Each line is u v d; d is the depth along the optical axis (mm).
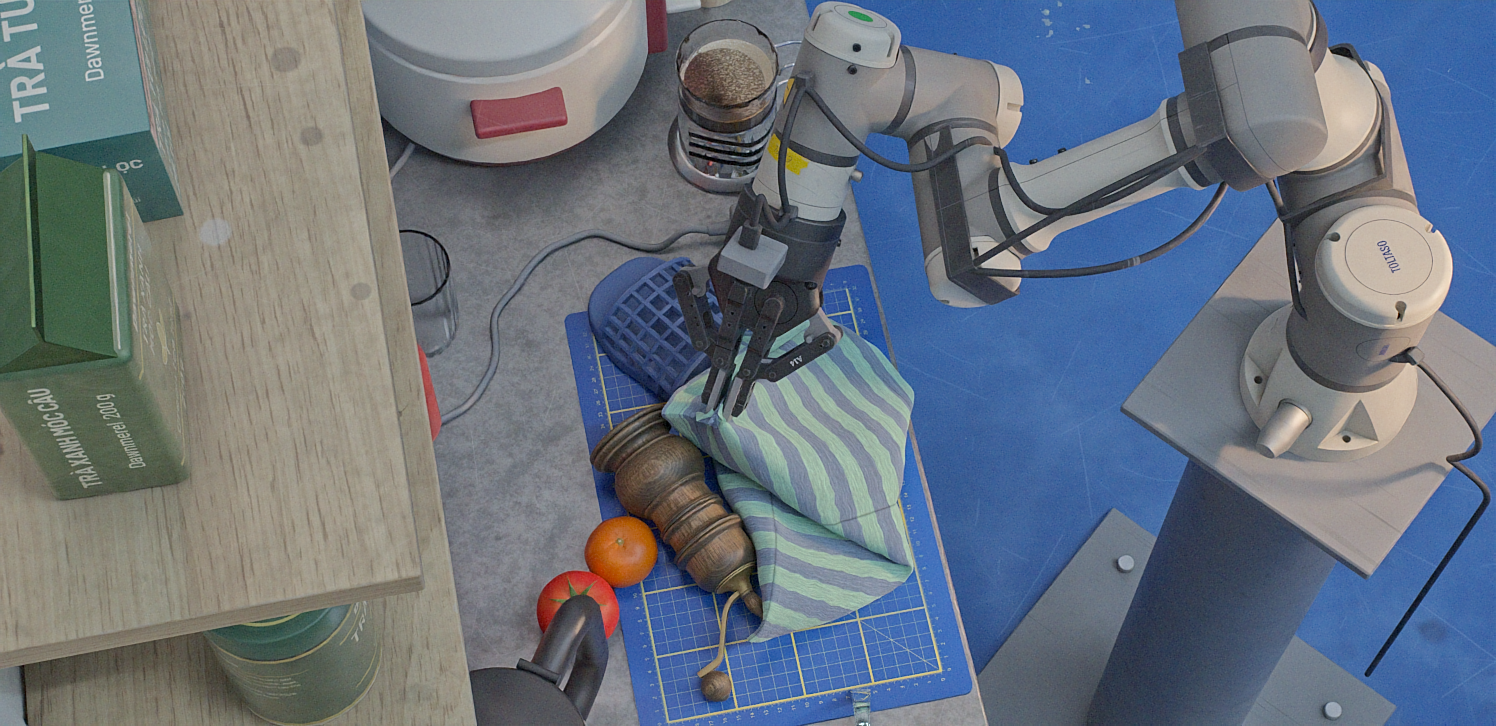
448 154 1976
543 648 1613
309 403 1043
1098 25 3093
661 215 1991
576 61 1886
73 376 926
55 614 1001
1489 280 2941
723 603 1843
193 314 1061
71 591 1005
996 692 2697
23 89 1026
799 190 1703
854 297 1957
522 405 1916
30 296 898
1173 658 2312
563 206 1994
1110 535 2779
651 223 1988
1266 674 2351
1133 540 2777
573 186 2002
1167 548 2192
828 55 1668
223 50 1119
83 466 994
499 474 1890
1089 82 3056
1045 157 3008
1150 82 3057
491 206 1993
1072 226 1657
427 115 1931
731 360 1784
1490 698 2716
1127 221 2970
